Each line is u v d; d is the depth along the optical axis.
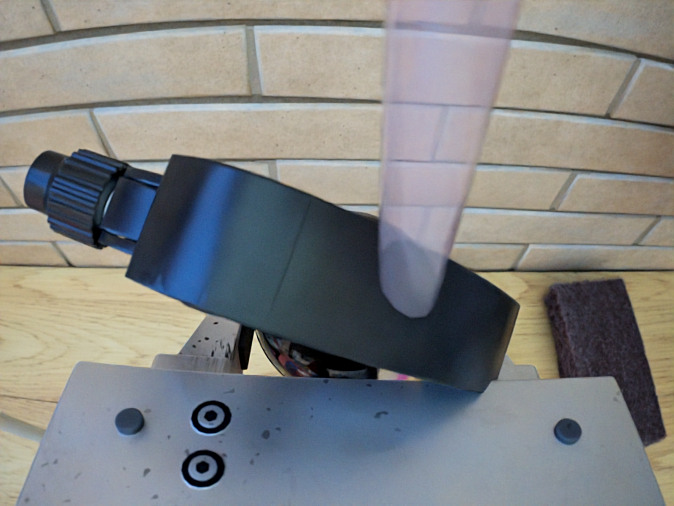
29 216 0.448
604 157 0.377
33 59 0.281
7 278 0.525
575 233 0.488
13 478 0.416
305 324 0.076
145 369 0.105
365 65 0.303
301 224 0.075
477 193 0.427
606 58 0.286
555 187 0.418
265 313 0.073
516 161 0.386
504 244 0.515
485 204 0.443
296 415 0.098
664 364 0.497
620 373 0.444
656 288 0.545
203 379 0.104
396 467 0.089
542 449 0.092
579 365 0.447
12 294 0.515
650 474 0.085
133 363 0.486
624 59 0.285
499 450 0.092
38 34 0.265
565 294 0.485
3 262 0.535
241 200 0.074
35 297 0.515
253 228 0.074
